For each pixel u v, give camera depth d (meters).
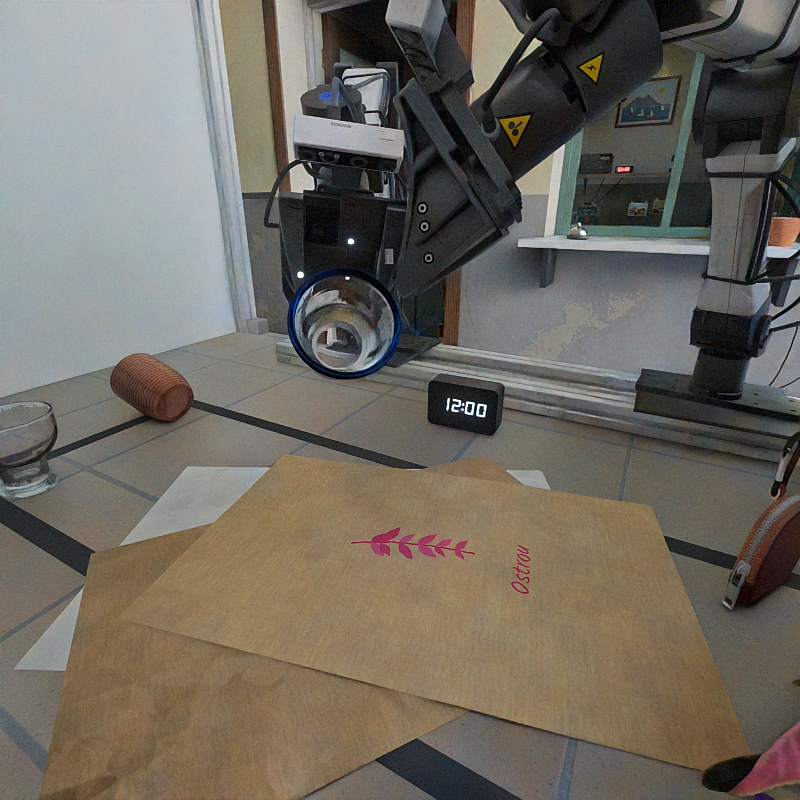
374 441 0.637
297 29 2.353
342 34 2.545
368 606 0.369
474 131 0.276
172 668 0.320
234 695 0.303
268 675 0.316
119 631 0.348
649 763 0.269
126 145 0.876
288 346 0.933
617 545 0.440
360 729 0.284
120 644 0.338
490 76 1.872
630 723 0.288
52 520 0.474
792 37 0.384
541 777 0.262
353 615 0.361
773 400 0.634
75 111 0.793
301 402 0.764
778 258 1.626
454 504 0.497
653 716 0.292
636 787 0.257
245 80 2.437
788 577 0.405
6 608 0.370
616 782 0.260
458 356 0.894
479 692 0.304
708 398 0.642
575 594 0.382
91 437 0.644
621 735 0.281
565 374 0.805
